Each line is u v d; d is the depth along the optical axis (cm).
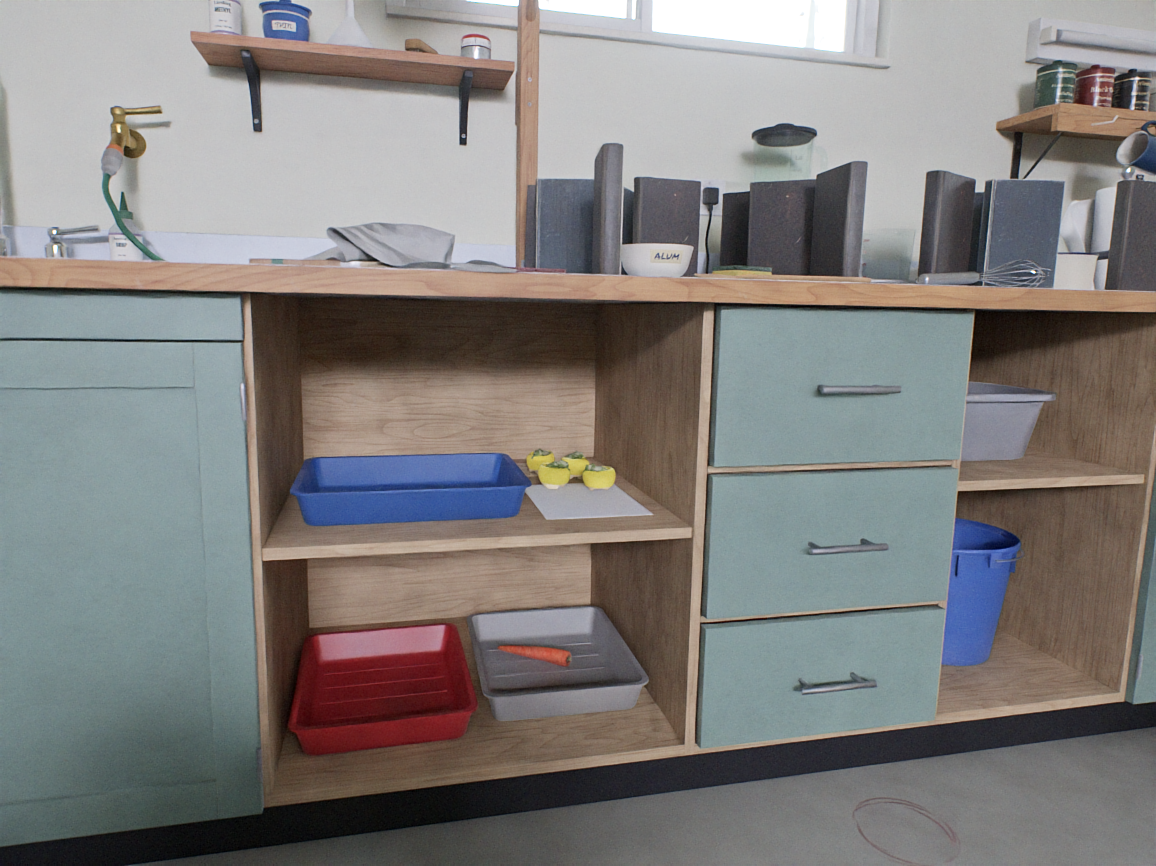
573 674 157.0
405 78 163.5
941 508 135.6
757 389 123.9
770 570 129.4
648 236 149.5
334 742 127.1
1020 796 140.3
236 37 144.4
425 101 168.2
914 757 151.2
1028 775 146.8
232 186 161.9
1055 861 123.7
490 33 169.3
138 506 105.7
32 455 101.7
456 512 128.5
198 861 119.9
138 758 110.7
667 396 138.2
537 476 164.6
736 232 165.0
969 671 162.6
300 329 167.9
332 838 125.7
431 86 168.0
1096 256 147.7
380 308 171.1
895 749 149.8
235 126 160.3
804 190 147.0
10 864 114.7
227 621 109.9
